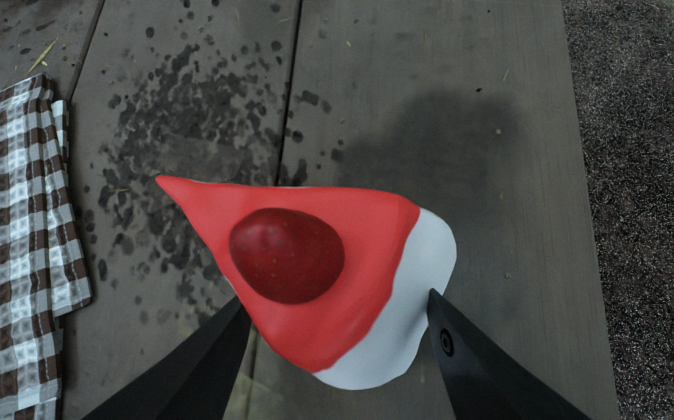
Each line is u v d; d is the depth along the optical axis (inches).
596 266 5.36
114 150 7.47
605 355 5.00
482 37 6.88
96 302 6.49
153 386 2.82
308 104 7.05
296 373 5.58
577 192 5.72
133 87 7.92
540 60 6.53
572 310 5.23
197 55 7.90
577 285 5.32
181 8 8.43
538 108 6.26
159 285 6.39
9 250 6.63
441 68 6.81
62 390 6.09
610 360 4.99
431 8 7.27
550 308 5.29
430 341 5.41
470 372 3.26
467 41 6.90
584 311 5.20
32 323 6.10
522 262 5.54
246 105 7.24
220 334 3.49
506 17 6.93
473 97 6.52
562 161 5.91
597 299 5.22
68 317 6.49
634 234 33.62
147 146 7.33
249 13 8.03
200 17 8.24
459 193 5.98
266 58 7.56
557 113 6.18
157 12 8.52
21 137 7.37
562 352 5.09
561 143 6.01
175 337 6.06
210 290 6.21
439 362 4.02
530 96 6.35
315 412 5.34
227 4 8.23
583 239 5.50
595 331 5.11
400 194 6.19
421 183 6.14
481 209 5.89
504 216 5.79
